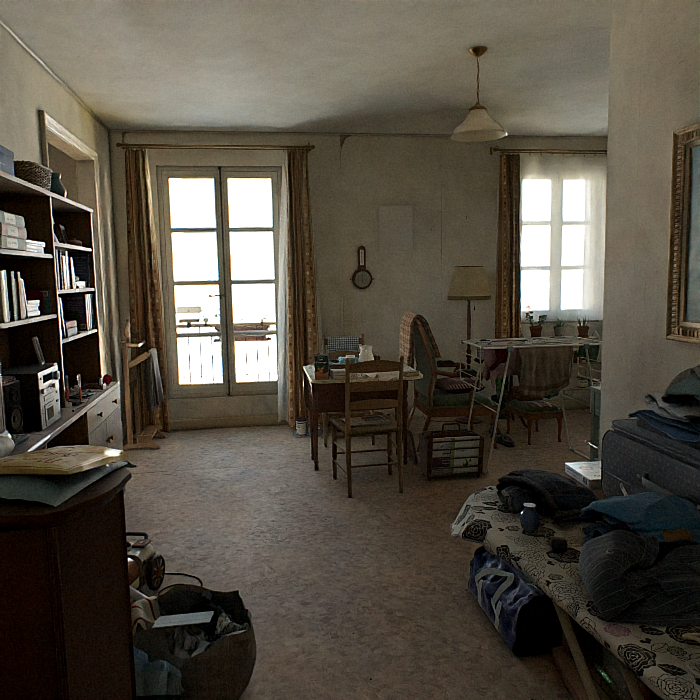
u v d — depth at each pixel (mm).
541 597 2417
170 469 4909
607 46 3890
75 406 3360
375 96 4883
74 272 3988
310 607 2831
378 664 2407
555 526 1712
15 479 1423
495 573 2683
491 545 1644
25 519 1341
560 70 4337
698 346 2339
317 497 4236
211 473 4800
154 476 4754
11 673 1388
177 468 4934
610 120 2855
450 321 6497
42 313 3204
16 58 3557
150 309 5784
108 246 5644
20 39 3598
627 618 1244
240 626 2168
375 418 4483
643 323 2666
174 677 1881
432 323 6471
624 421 2087
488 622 2682
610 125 2856
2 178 2634
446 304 6471
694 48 2303
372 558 3308
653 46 2534
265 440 5740
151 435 5506
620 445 2025
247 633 2101
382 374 4427
